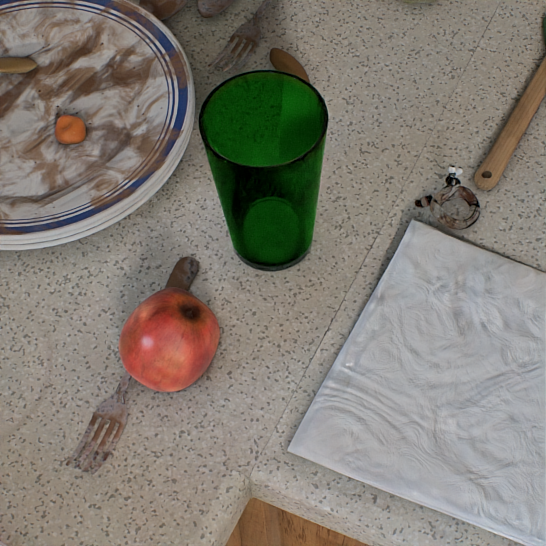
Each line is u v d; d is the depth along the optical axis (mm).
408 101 1167
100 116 1144
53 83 1166
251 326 1054
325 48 1203
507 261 1069
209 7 1231
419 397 1011
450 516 964
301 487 979
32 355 1048
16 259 1096
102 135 1133
